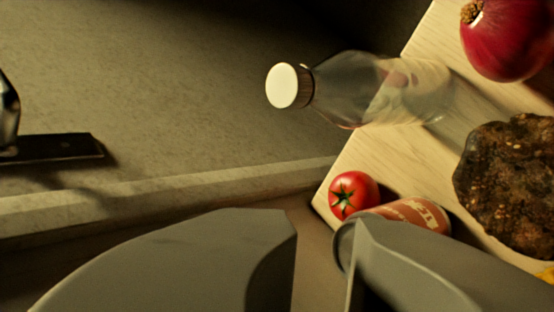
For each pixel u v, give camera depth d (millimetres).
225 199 505
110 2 853
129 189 455
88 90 590
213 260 65
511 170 379
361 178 488
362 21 1352
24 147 453
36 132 486
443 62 454
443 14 451
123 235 421
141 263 63
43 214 385
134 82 656
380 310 81
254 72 877
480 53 363
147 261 63
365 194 481
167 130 593
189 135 606
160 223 453
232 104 731
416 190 484
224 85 774
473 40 362
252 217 96
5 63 561
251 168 581
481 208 379
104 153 505
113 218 414
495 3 350
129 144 536
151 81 679
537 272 410
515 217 365
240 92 779
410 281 73
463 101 444
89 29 729
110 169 488
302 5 1501
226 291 56
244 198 527
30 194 401
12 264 353
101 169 482
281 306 81
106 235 413
